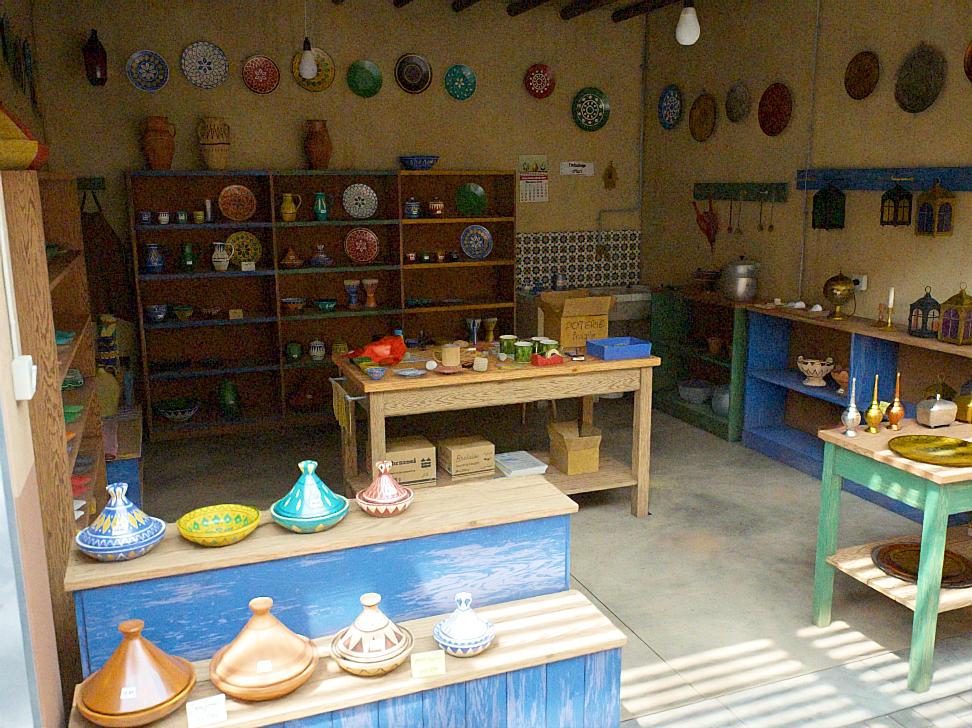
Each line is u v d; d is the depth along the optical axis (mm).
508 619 2515
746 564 3923
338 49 6105
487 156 6649
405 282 6592
